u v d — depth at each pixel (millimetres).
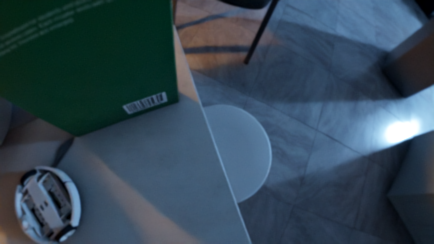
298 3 1461
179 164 254
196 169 255
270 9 870
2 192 199
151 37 140
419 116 1355
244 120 618
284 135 1109
